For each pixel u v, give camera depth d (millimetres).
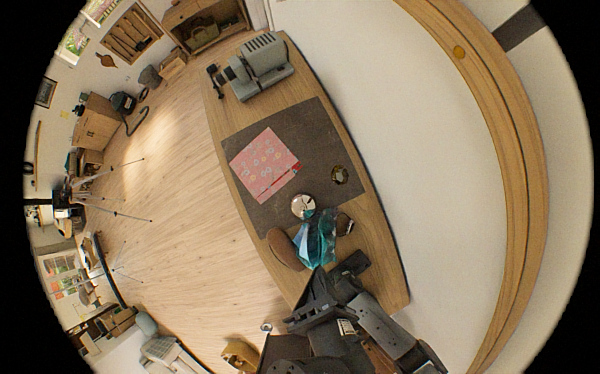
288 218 485
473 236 159
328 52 353
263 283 1239
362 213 488
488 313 101
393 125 281
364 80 291
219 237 1252
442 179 207
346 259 476
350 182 489
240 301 1229
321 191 488
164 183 1266
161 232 1247
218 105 499
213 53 1320
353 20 195
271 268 480
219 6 958
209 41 1207
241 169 485
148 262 1230
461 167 159
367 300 302
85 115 536
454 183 182
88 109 540
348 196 488
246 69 436
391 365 322
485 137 105
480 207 139
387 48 180
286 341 971
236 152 491
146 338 900
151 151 1278
